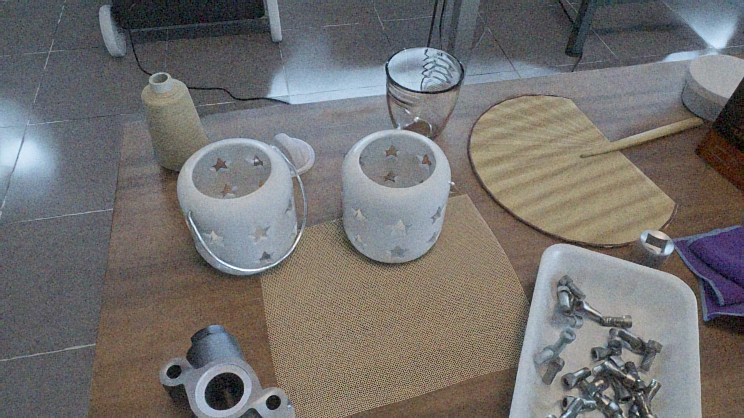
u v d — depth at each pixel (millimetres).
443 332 482
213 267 522
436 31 2174
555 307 494
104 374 449
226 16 1982
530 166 619
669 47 2140
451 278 520
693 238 547
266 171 530
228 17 1987
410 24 2204
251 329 480
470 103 697
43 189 1567
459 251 542
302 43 2094
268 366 458
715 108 669
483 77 1978
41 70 1940
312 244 543
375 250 506
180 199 458
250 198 448
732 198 599
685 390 419
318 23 2192
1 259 1405
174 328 479
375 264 528
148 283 508
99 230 1474
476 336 481
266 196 453
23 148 1676
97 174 1611
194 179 502
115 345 467
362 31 2161
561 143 647
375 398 442
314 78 1949
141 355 461
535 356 434
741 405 446
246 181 547
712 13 2322
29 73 1927
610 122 679
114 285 506
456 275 522
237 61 2005
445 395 445
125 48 2026
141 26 1943
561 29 2207
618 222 569
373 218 472
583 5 1944
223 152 511
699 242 543
